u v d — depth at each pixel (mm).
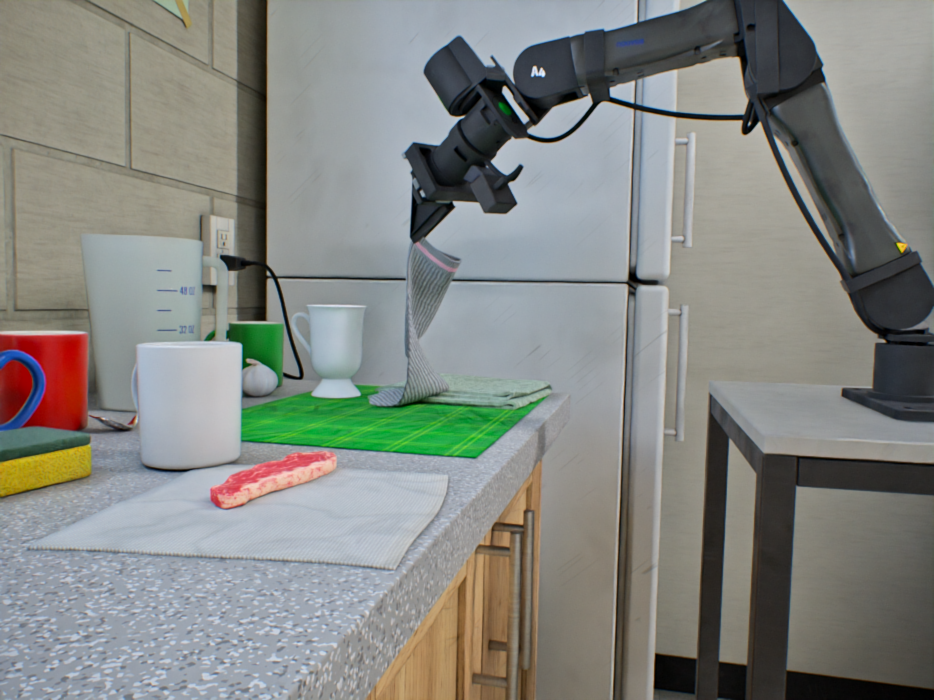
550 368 1207
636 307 1173
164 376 557
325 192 1284
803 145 749
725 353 1911
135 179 1073
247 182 1366
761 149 1862
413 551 400
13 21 864
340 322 976
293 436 712
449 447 675
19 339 673
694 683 1975
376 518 451
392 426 779
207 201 1245
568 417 1081
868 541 1855
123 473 558
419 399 934
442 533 436
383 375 1277
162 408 559
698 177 1902
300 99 1285
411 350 916
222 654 281
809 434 591
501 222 1212
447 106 859
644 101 1151
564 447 1209
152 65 1102
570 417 1204
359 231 1273
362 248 1273
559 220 1189
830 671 1894
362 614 319
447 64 843
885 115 1790
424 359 936
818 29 1814
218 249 1247
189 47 1186
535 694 1245
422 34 1226
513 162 1202
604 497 1198
